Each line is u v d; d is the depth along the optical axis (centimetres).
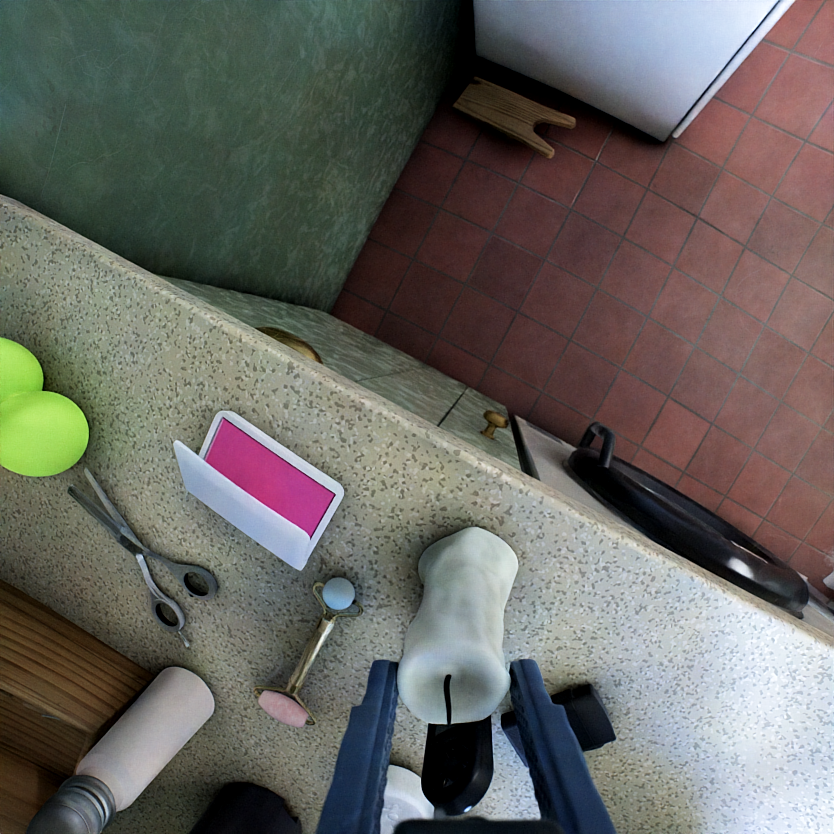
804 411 103.1
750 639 25.3
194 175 48.7
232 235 62.4
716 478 109.4
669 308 105.0
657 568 25.6
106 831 37.1
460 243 110.0
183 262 55.5
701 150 97.4
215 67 42.6
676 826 28.2
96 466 30.4
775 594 47.7
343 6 54.7
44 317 29.2
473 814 30.6
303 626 29.7
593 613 26.6
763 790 26.8
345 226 97.5
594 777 28.5
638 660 26.6
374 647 29.1
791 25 90.8
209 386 27.9
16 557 33.4
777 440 105.3
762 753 26.4
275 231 72.8
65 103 32.4
